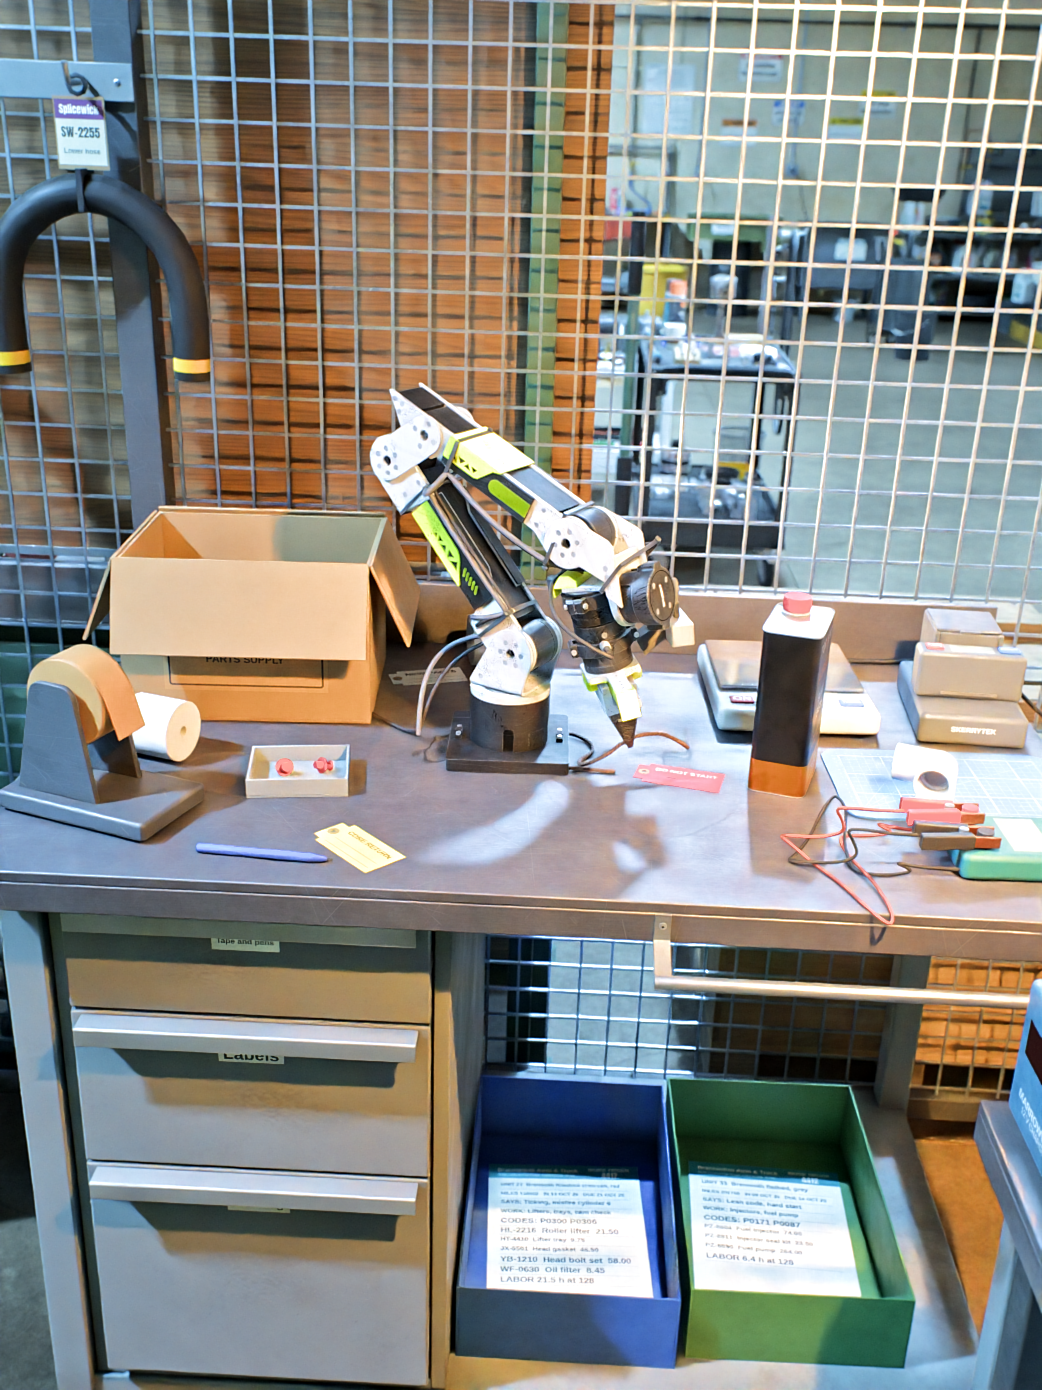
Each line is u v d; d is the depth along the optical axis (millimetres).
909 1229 1915
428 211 1792
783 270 13460
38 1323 1946
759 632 1931
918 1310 1784
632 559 1444
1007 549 5813
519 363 1963
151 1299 1591
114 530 1979
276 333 1963
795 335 11969
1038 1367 1315
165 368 1906
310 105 1848
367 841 1409
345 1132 1489
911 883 1365
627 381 3584
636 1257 1845
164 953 1412
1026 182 13056
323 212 1898
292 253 1921
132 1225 1551
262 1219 1539
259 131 1863
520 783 1548
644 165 13157
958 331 12517
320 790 1499
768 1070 2515
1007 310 1811
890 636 1925
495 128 1848
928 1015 2374
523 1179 1975
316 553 1841
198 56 1832
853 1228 1909
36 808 1428
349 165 1874
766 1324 1679
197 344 1790
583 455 2009
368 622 1640
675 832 1450
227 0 1805
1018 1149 1231
